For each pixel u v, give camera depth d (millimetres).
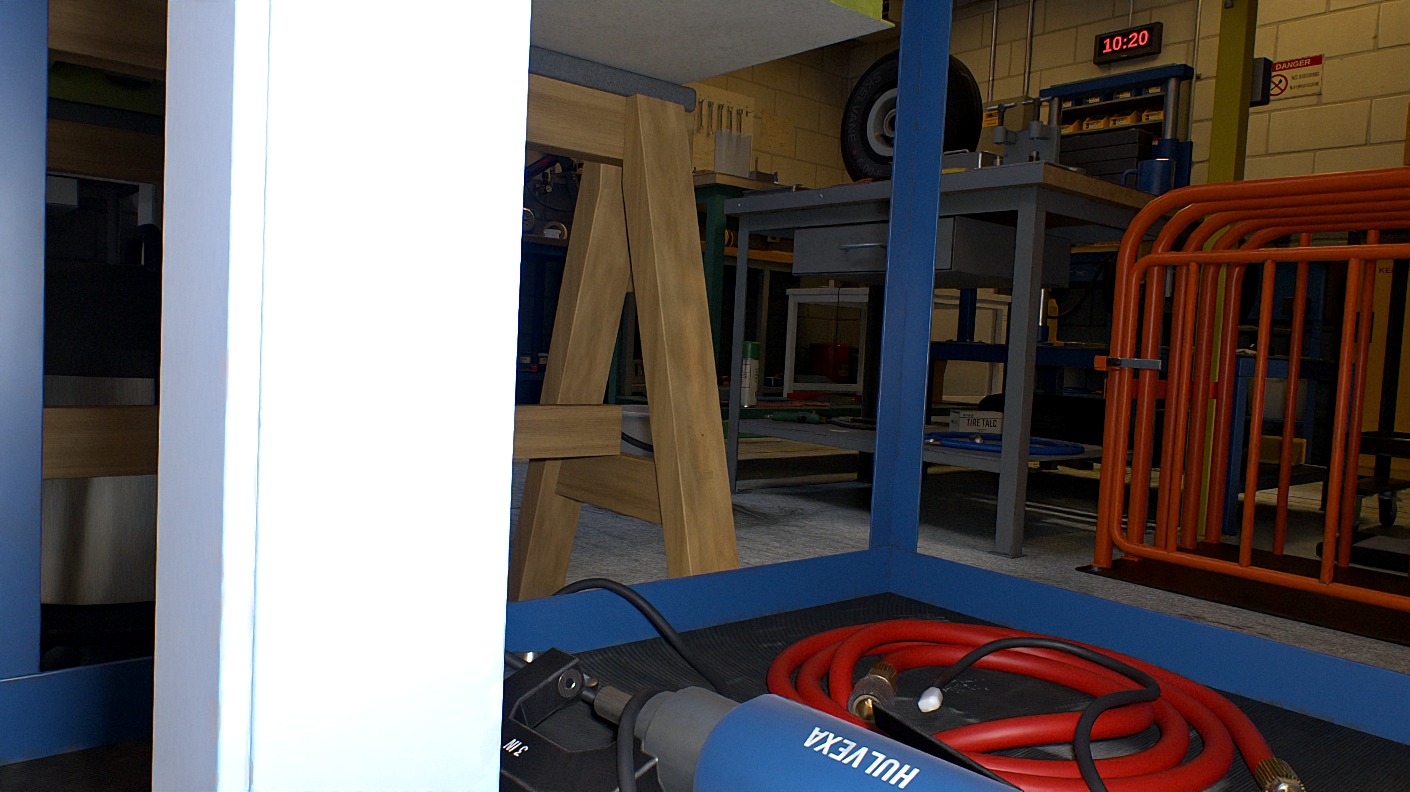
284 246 91
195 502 98
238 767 92
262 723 93
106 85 1465
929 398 3101
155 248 1134
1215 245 2125
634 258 1108
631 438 2179
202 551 96
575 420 1125
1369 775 517
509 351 107
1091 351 2647
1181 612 1625
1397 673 569
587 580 664
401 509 101
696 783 389
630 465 1152
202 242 96
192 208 100
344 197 94
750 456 3544
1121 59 4970
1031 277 1963
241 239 89
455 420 104
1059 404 2884
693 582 713
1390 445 2385
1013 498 1989
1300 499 3147
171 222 107
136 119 1494
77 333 1037
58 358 1026
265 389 91
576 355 1227
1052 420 2871
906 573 845
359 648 99
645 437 2183
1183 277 2051
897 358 848
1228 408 2230
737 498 2573
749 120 5871
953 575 807
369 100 95
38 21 440
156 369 1051
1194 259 1750
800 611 778
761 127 5976
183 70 103
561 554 1328
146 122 1502
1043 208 1971
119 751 468
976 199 2064
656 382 1075
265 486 92
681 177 1125
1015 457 1986
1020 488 1997
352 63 94
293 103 91
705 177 2706
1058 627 734
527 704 484
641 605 650
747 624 735
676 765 408
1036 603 748
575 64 1068
